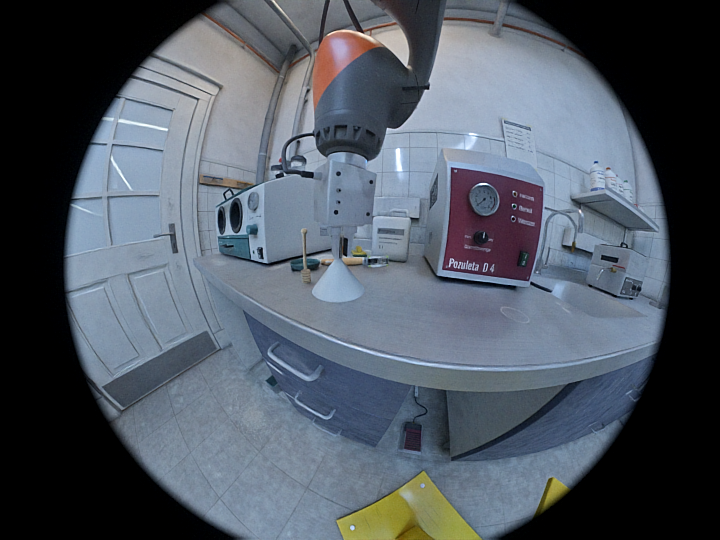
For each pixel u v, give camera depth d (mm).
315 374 181
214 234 706
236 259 417
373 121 111
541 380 57
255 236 345
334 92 85
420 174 587
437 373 94
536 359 68
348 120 104
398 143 573
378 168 645
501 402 207
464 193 236
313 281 269
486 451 147
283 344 230
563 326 91
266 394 551
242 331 671
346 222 174
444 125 471
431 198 464
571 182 255
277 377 337
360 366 120
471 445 198
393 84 87
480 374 81
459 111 413
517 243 215
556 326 97
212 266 308
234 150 655
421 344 119
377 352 111
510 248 224
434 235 375
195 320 575
